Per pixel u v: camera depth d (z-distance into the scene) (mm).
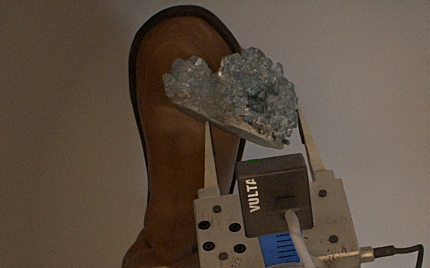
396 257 1026
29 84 1073
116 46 1080
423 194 1039
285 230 612
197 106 762
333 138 1053
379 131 1054
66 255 1035
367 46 1073
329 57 1071
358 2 1083
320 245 669
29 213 1045
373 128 1054
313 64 1070
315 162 738
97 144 1058
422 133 1052
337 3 1083
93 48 1080
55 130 1062
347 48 1073
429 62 1067
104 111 1065
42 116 1066
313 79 1067
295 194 603
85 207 1045
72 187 1049
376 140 1052
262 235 612
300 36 1077
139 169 1052
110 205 1045
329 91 1064
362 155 1049
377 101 1060
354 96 1062
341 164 1047
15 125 1064
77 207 1045
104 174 1051
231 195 703
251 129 758
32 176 1053
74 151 1057
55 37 1083
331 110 1060
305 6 1084
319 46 1074
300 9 1083
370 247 686
